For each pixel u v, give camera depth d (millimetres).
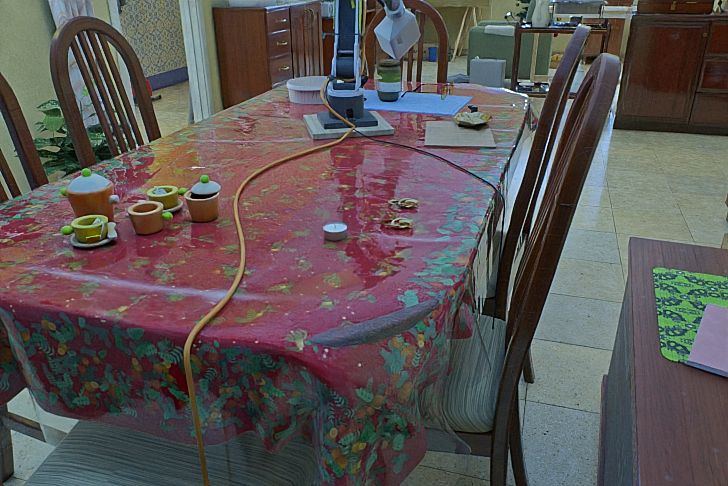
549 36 5469
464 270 851
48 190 1179
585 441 1595
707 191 3297
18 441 1615
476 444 1034
